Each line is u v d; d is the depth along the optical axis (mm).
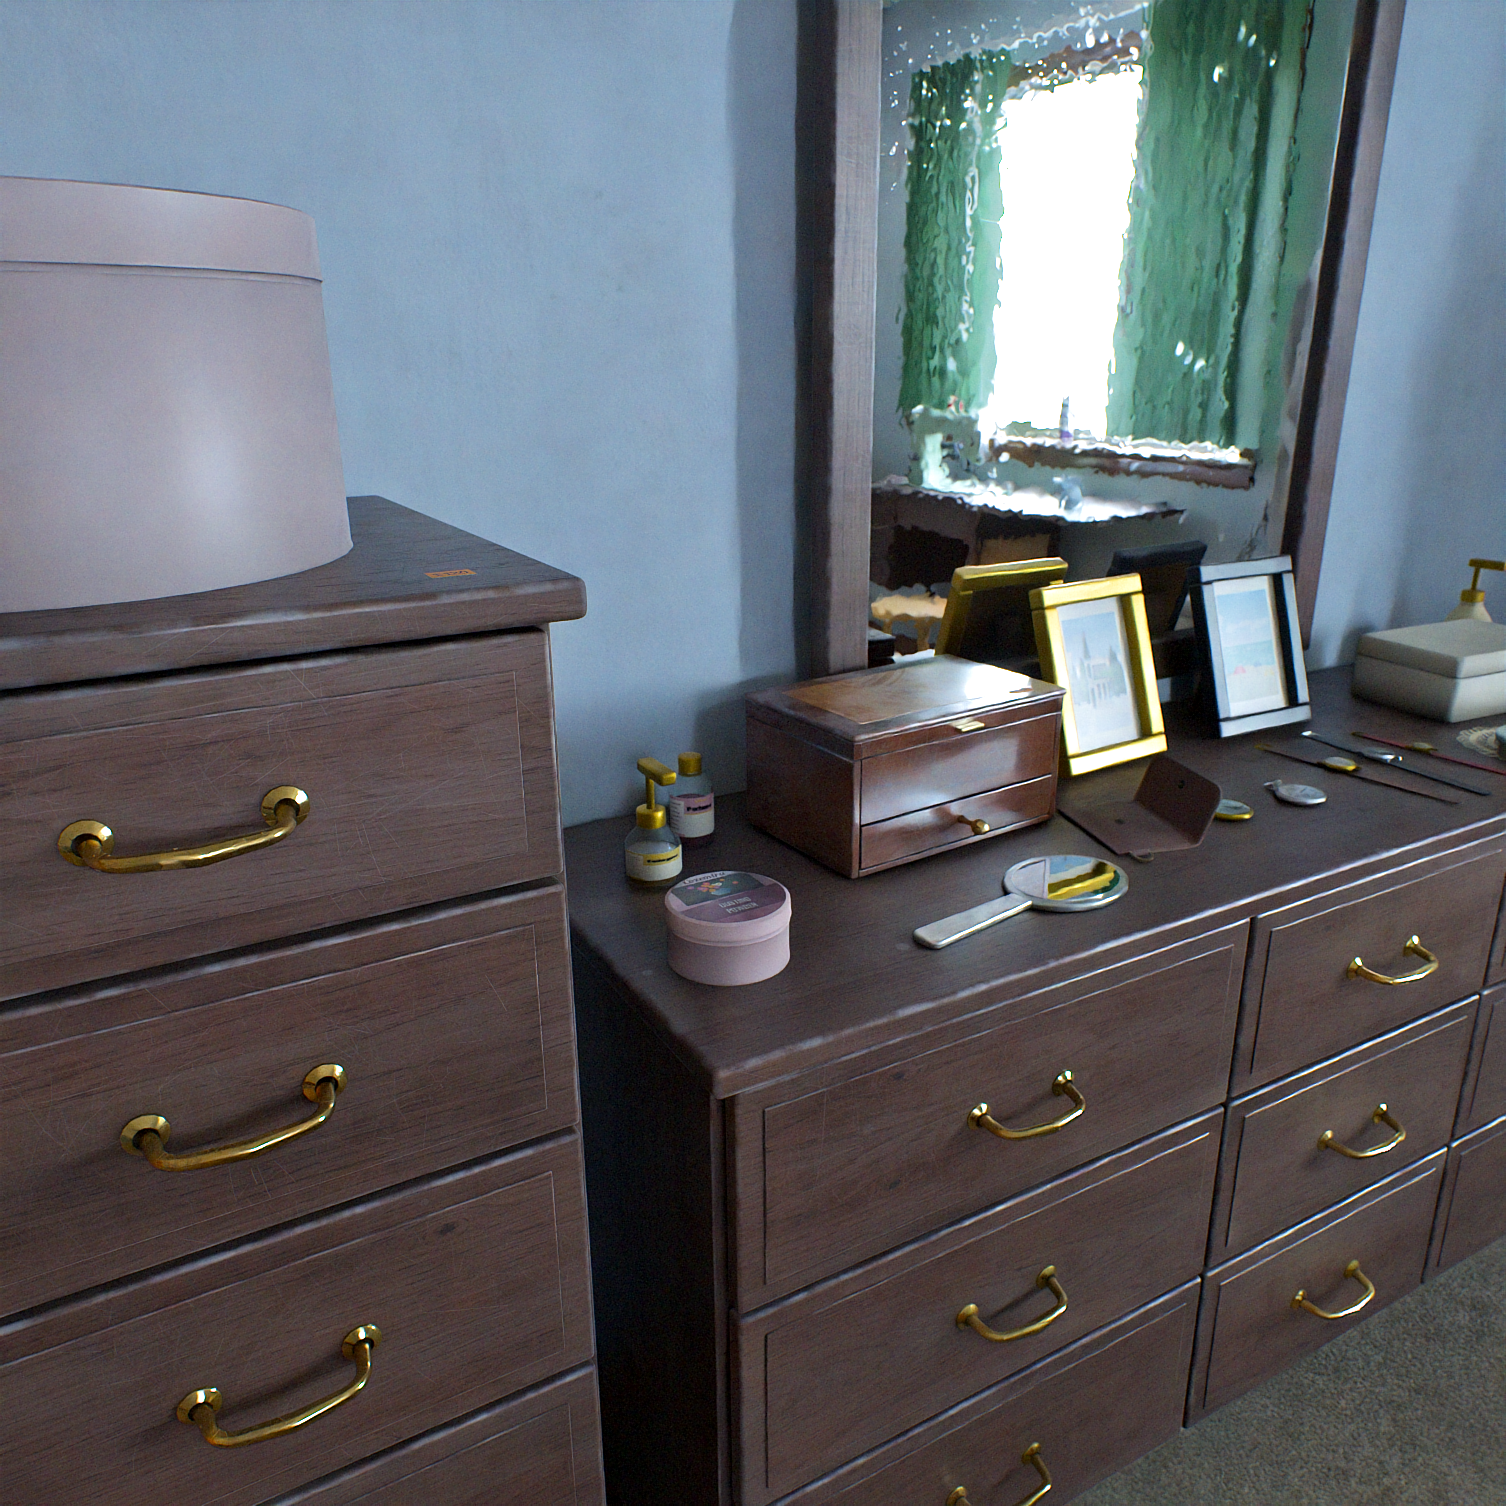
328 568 689
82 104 875
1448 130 1606
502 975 708
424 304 1028
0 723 545
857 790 1048
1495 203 1696
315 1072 663
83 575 590
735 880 966
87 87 874
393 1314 736
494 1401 806
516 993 716
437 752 650
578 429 1126
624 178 1082
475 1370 780
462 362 1057
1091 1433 1177
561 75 1032
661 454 1174
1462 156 1634
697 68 1088
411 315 1025
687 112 1094
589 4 1027
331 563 705
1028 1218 1031
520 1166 755
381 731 631
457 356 1053
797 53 1130
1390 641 1568
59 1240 622
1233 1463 1419
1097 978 990
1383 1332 1603
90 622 557
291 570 672
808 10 1124
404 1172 714
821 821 1095
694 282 1142
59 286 553
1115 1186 1082
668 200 1108
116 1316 651
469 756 660
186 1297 668
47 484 571
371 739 630
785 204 1166
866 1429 1000
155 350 585
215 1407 689
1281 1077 1184
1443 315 1708
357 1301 721
